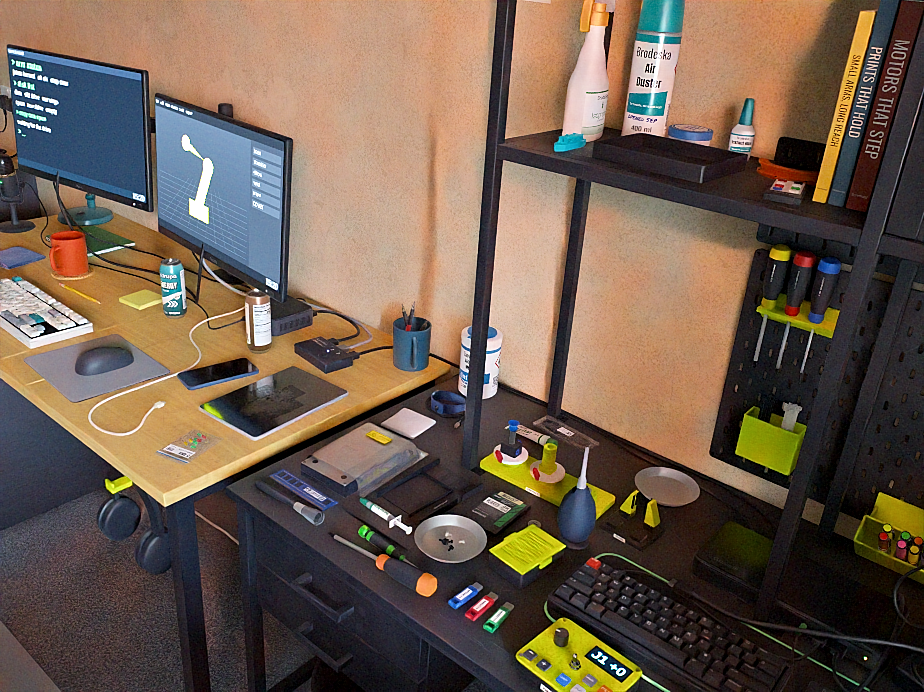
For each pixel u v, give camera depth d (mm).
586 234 1470
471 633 1069
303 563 1282
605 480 1409
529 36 1429
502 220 1586
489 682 1017
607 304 1484
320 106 1830
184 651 1497
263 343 1746
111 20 2288
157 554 1466
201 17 2019
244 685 1883
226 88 2035
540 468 1369
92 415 1491
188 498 1359
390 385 1669
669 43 1179
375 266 1864
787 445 1278
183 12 2061
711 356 1378
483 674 1020
